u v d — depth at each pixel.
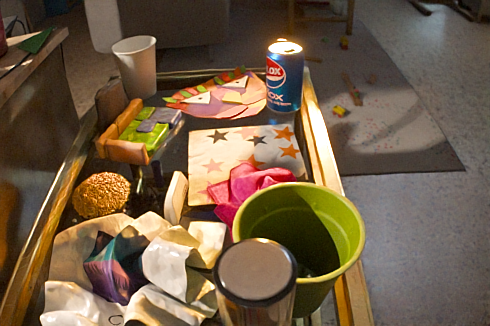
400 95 2.095
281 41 0.640
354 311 0.382
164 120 0.648
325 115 1.935
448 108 2.004
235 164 0.577
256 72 0.803
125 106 0.668
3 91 0.513
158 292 0.382
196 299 0.377
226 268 0.239
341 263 0.359
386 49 2.634
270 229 0.396
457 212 1.399
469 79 2.304
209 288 0.386
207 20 2.213
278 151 0.598
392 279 1.190
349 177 1.583
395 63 2.447
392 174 1.588
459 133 1.815
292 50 0.643
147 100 2.109
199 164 0.580
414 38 2.845
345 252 0.354
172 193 0.472
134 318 0.308
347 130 1.831
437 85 2.216
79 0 4.130
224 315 0.250
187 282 0.396
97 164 1.696
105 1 2.092
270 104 0.671
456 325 1.026
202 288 0.386
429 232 1.332
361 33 2.862
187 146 1.766
